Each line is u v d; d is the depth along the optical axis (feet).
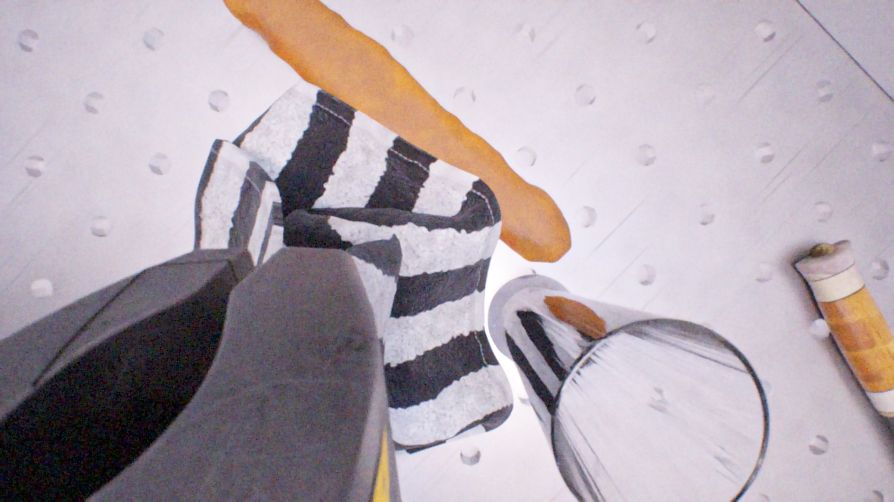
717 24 1.016
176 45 0.996
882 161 1.036
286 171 0.949
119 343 0.293
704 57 1.019
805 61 1.023
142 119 1.001
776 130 1.028
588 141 1.021
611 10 1.010
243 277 0.403
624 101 1.019
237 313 0.303
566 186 1.025
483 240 0.913
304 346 0.271
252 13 0.912
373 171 0.958
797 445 1.060
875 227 1.042
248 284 0.340
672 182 1.029
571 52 1.013
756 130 1.028
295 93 0.939
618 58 1.015
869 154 1.035
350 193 0.969
